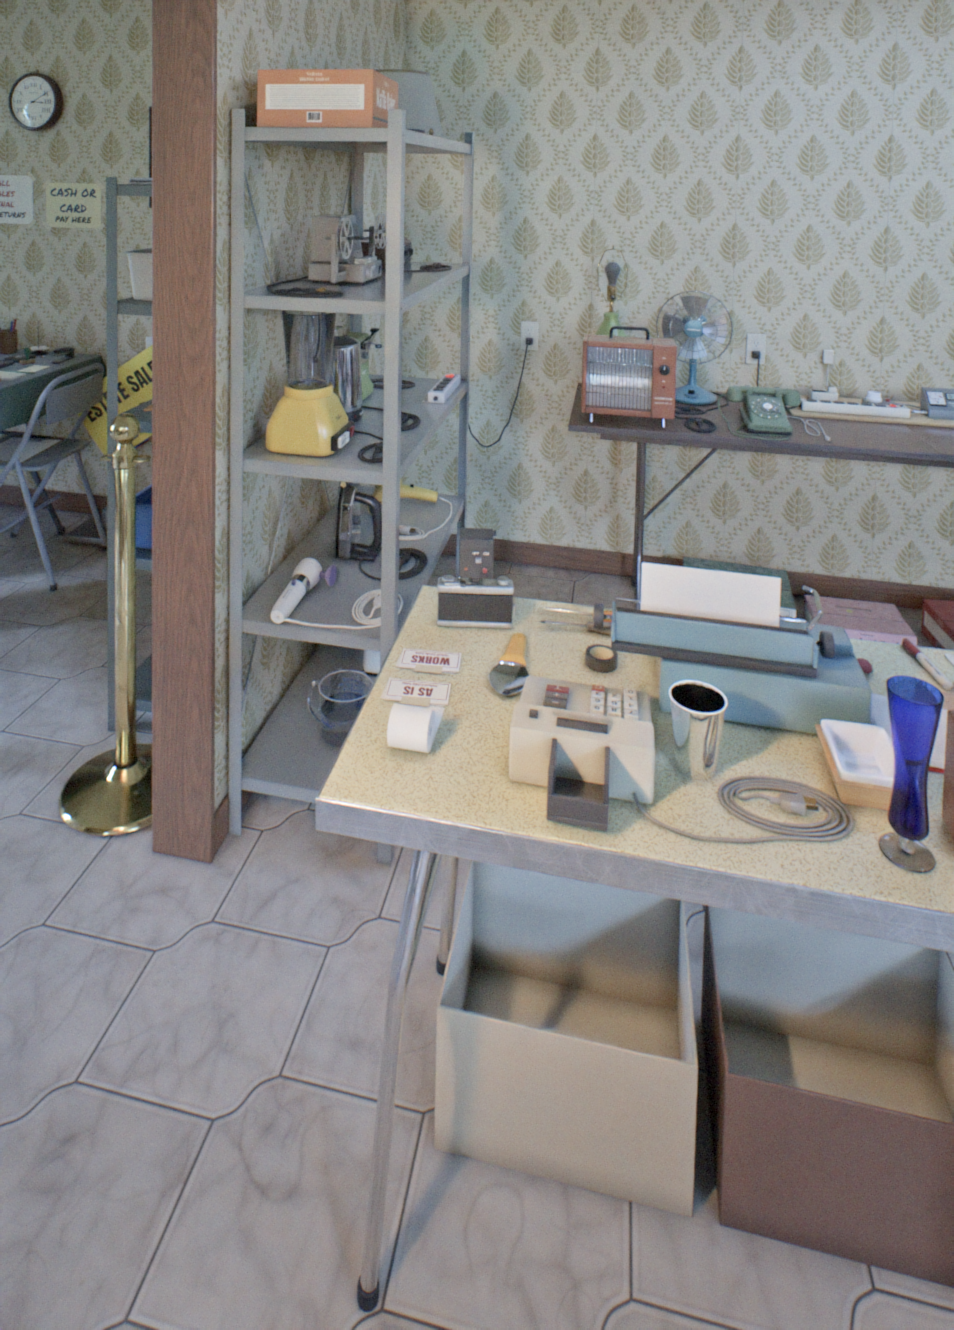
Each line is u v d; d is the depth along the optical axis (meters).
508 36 3.387
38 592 3.165
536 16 3.359
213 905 1.825
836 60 3.132
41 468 3.197
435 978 1.667
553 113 3.364
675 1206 1.294
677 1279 1.217
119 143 3.781
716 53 3.221
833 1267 1.233
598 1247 1.252
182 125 1.856
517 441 3.459
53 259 3.882
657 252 3.304
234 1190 1.314
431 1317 1.171
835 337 3.179
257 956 1.708
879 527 3.179
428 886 1.389
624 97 3.302
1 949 1.713
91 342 3.861
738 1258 1.242
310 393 2.013
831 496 3.210
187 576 1.908
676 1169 1.290
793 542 3.248
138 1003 1.607
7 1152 1.359
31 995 1.619
